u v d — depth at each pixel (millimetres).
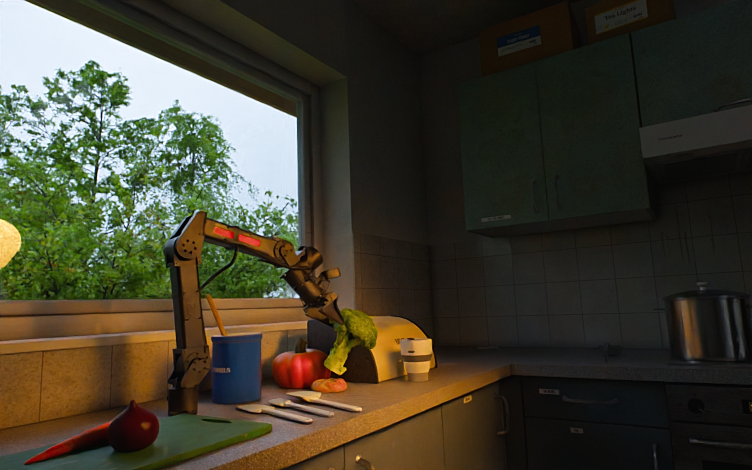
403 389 1284
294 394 1186
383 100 2430
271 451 783
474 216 2184
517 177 2094
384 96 2443
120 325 1378
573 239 2256
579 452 1630
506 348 2324
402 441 1177
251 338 1206
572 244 2256
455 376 1480
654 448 1497
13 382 1017
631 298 2103
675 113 1795
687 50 1793
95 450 765
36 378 1052
